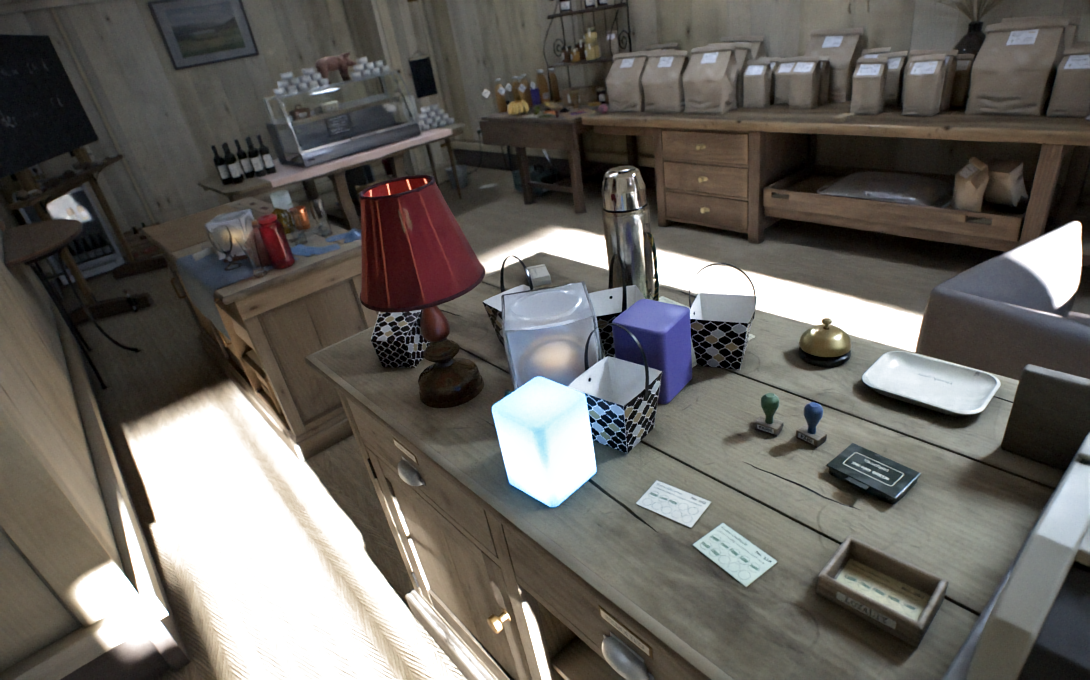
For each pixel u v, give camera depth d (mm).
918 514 746
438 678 1651
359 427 1414
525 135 5064
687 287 3522
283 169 4951
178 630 1911
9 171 3927
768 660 618
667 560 748
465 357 1278
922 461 821
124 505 2079
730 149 3763
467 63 6595
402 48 6725
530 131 4994
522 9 5624
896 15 3425
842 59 3578
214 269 2520
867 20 3547
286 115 4659
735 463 877
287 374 2501
